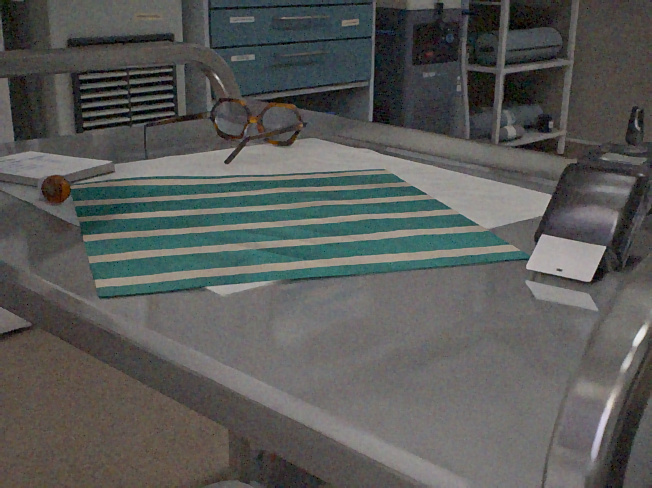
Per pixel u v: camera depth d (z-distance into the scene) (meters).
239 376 0.468
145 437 1.929
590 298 0.582
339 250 0.657
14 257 0.631
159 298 0.564
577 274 0.605
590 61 4.609
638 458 0.397
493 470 0.384
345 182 0.850
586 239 0.615
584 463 0.338
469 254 0.658
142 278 0.594
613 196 0.624
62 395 2.100
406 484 0.405
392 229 0.707
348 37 3.174
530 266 0.621
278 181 0.848
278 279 0.596
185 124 1.124
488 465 0.388
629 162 0.658
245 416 0.476
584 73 4.646
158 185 0.818
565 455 0.343
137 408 2.049
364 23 3.216
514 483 0.375
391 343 0.507
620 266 0.623
